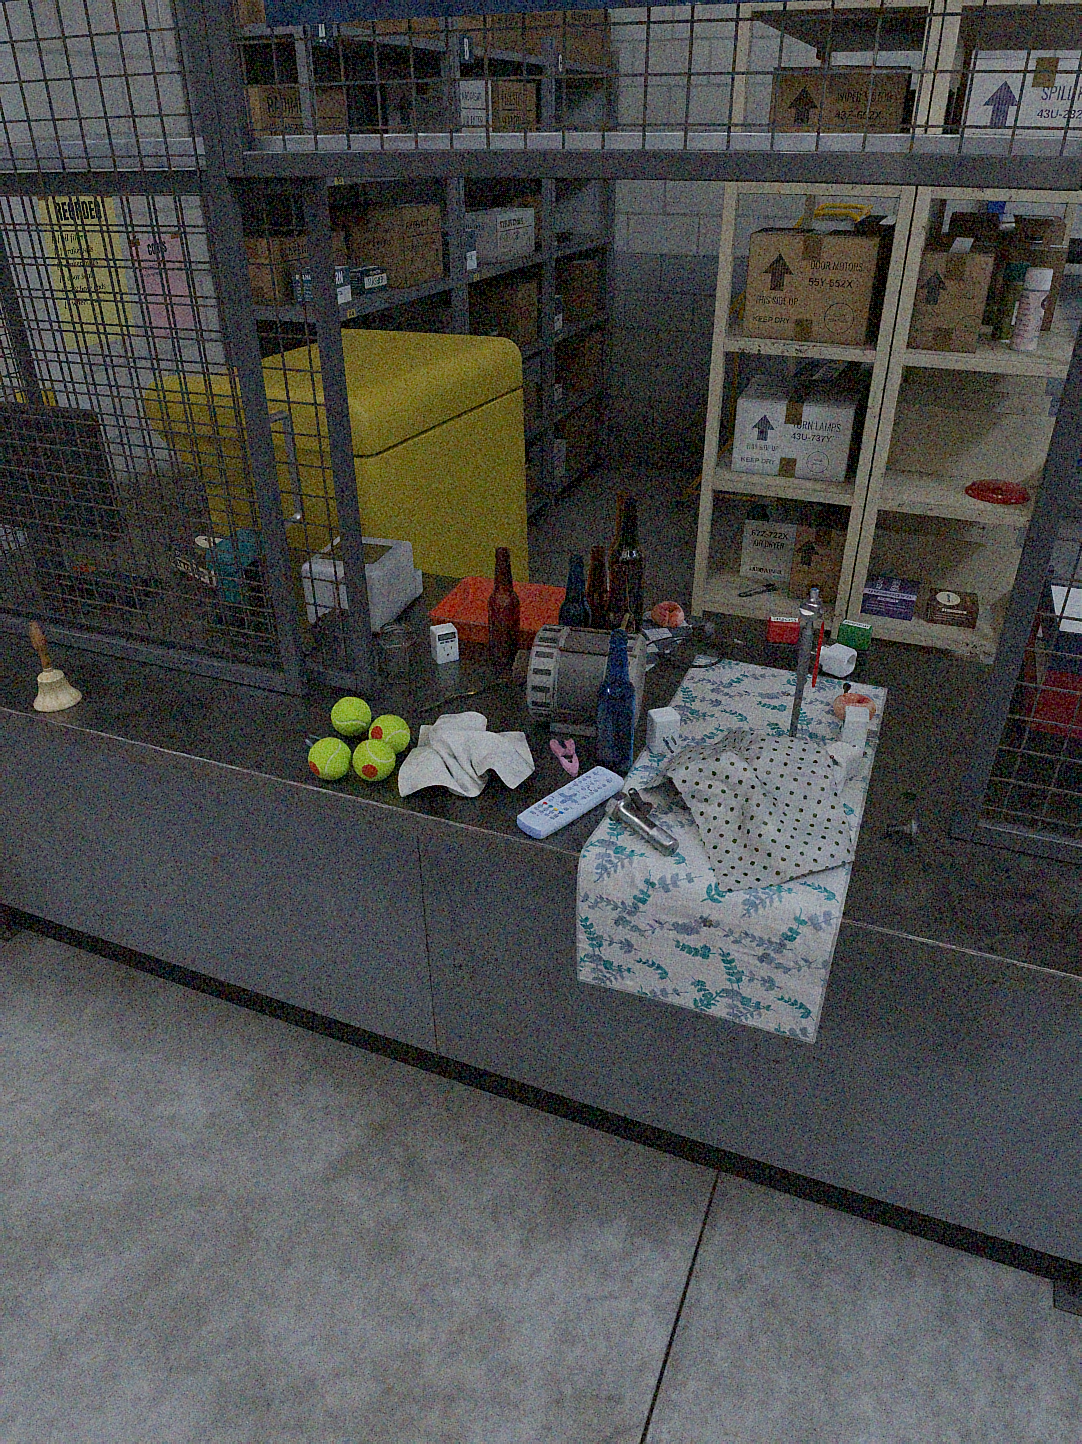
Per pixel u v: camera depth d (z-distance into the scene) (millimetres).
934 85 2253
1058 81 2209
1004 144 1013
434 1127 2084
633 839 1403
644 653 1642
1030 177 993
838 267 2567
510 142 1199
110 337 2899
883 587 3051
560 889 1739
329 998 2178
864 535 2835
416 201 4299
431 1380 1652
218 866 2094
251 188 1367
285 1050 2261
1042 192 2276
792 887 1307
